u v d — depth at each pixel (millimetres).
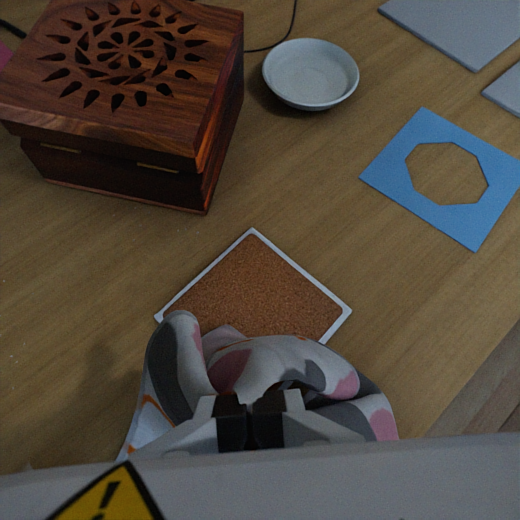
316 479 61
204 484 61
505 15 423
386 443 70
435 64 397
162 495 60
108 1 290
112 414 244
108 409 245
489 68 396
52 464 231
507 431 951
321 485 59
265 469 64
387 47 406
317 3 434
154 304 276
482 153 346
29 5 410
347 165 336
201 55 268
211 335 247
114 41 272
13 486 66
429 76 389
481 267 298
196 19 285
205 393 128
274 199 319
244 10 425
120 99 255
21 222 301
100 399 248
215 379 177
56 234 298
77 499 60
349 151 343
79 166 284
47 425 240
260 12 424
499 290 290
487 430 950
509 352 1035
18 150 331
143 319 271
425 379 260
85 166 283
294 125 354
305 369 154
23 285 279
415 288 288
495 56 400
